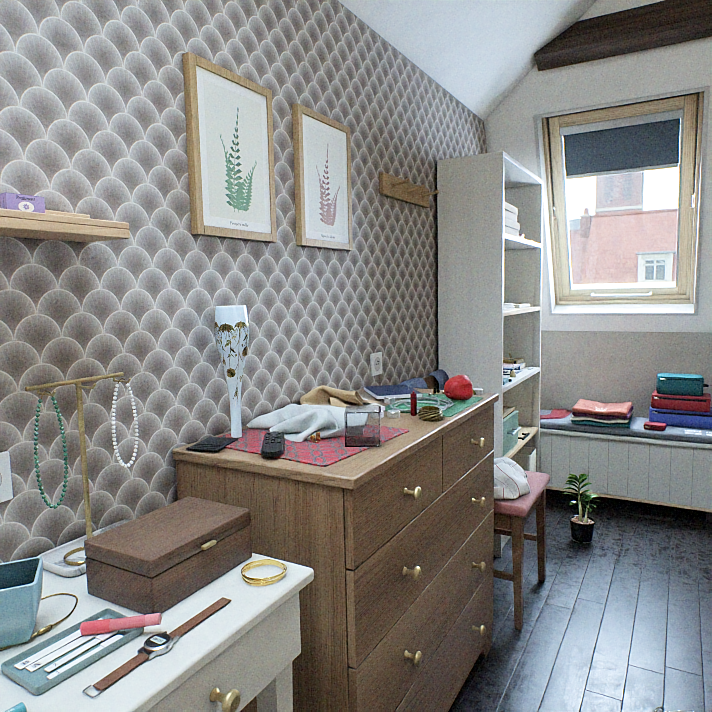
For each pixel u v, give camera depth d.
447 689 1.574
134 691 0.672
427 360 2.606
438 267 2.631
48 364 1.043
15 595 0.742
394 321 2.293
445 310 2.636
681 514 3.080
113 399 1.166
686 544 2.722
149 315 1.237
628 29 2.629
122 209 1.169
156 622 0.776
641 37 2.624
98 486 1.142
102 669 0.713
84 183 1.093
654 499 3.071
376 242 2.136
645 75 2.766
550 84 2.963
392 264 2.260
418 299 2.494
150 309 1.239
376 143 2.110
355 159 1.981
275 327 1.622
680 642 1.975
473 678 1.817
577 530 2.760
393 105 2.220
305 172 1.694
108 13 1.126
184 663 0.721
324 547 1.113
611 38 2.663
